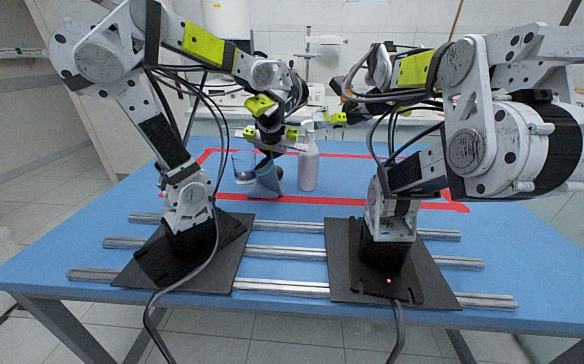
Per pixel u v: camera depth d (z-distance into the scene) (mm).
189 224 430
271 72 418
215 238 490
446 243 546
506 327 409
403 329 345
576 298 428
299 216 627
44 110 2584
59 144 2758
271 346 1046
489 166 180
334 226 555
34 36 2457
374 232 409
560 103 176
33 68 2462
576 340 806
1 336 1068
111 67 268
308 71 1516
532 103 175
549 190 175
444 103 225
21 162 2400
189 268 432
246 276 460
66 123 2826
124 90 292
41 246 521
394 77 349
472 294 410
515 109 167
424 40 1506
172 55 1472
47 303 527
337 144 1105
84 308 1187
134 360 819
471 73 192
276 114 465
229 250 485
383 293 393
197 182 410
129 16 264
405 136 1253
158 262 444
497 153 175
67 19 242
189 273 434
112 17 255
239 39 1348
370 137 398
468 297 409
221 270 441
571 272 478
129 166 1983
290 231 570
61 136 2776
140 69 300
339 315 425
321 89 1342
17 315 1152
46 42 1563
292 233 568
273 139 551
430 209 662
